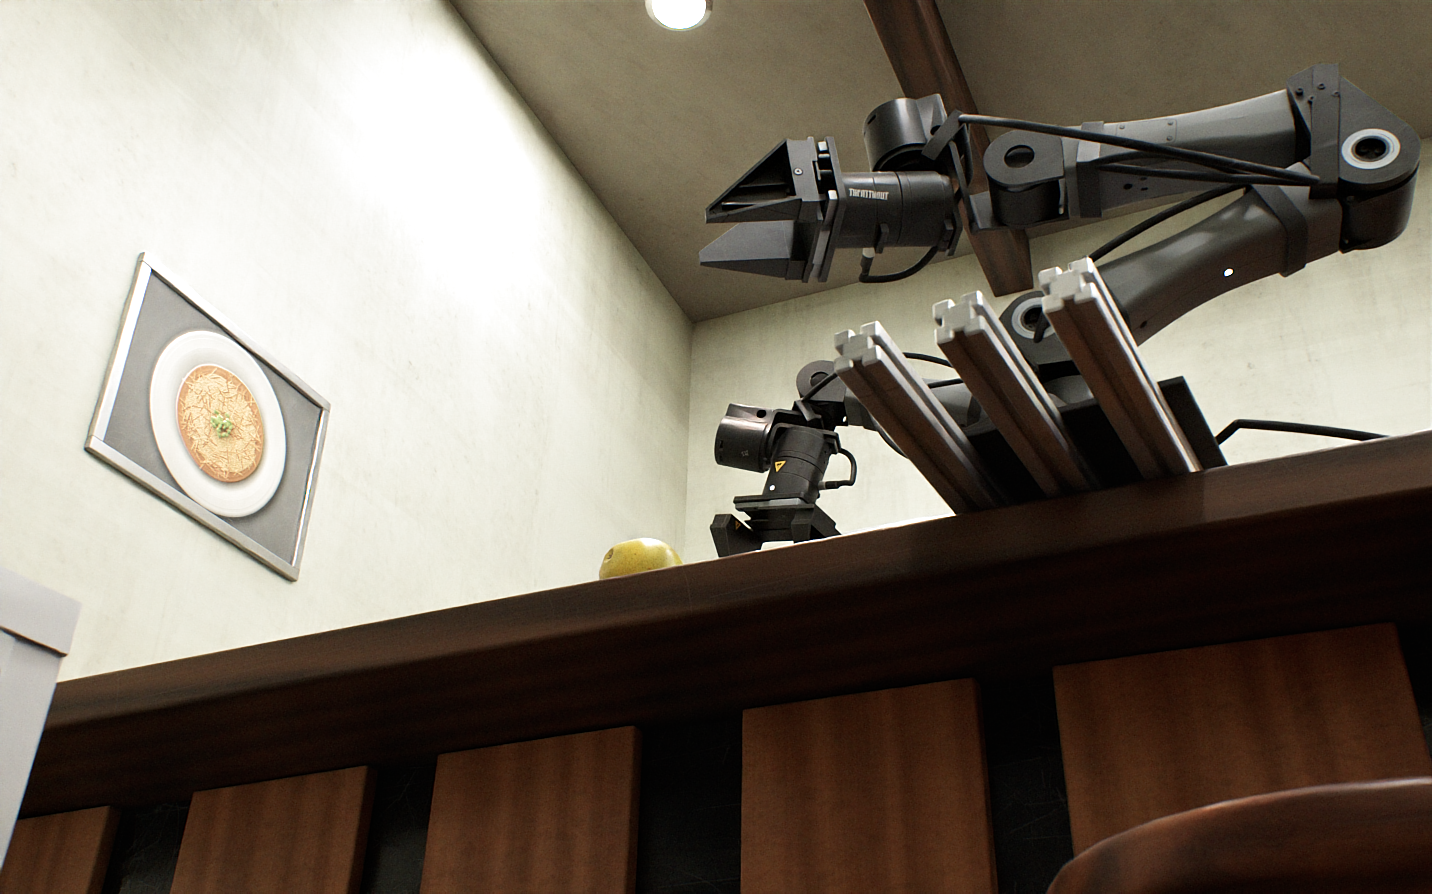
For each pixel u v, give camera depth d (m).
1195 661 1.093
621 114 3.414
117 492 1.985
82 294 2.000
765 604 1.062
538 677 1.187
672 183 3.611
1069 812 1.077
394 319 2.691
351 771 1.366
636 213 3.709
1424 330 3.215
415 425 2.684
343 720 1.275
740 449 1.698
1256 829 0.604
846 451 1.707
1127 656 1.116
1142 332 1.113
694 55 3.254
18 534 1.825
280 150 2.475
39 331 1.919
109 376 2.001
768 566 1.071
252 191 2.383
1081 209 1.191
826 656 1.139
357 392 2.537
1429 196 3.368
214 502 2.147
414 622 1.185
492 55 3.269
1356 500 0.919
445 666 1.171
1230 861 0.605
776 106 3.381
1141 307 1.088
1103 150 1.160
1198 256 1.088
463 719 1.269
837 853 1.133
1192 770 1.056
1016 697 1.157
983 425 1.009
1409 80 3.293
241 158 2.375
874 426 1.642
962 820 1.106
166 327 2.129
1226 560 0.986
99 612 1.917
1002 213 1.213
